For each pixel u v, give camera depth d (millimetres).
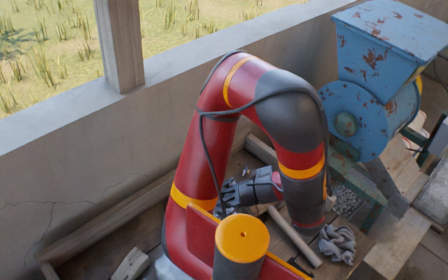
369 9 1320
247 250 515
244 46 1304
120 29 923
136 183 1291
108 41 946
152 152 1262
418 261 2022
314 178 664
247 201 1003
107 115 1026
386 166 1460
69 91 1044
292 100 549
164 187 1279
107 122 1040
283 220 1231
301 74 1730
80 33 3333
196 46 1272
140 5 4054
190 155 731
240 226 544
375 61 1224
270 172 1006
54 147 949
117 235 1198
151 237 1202
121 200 1281
